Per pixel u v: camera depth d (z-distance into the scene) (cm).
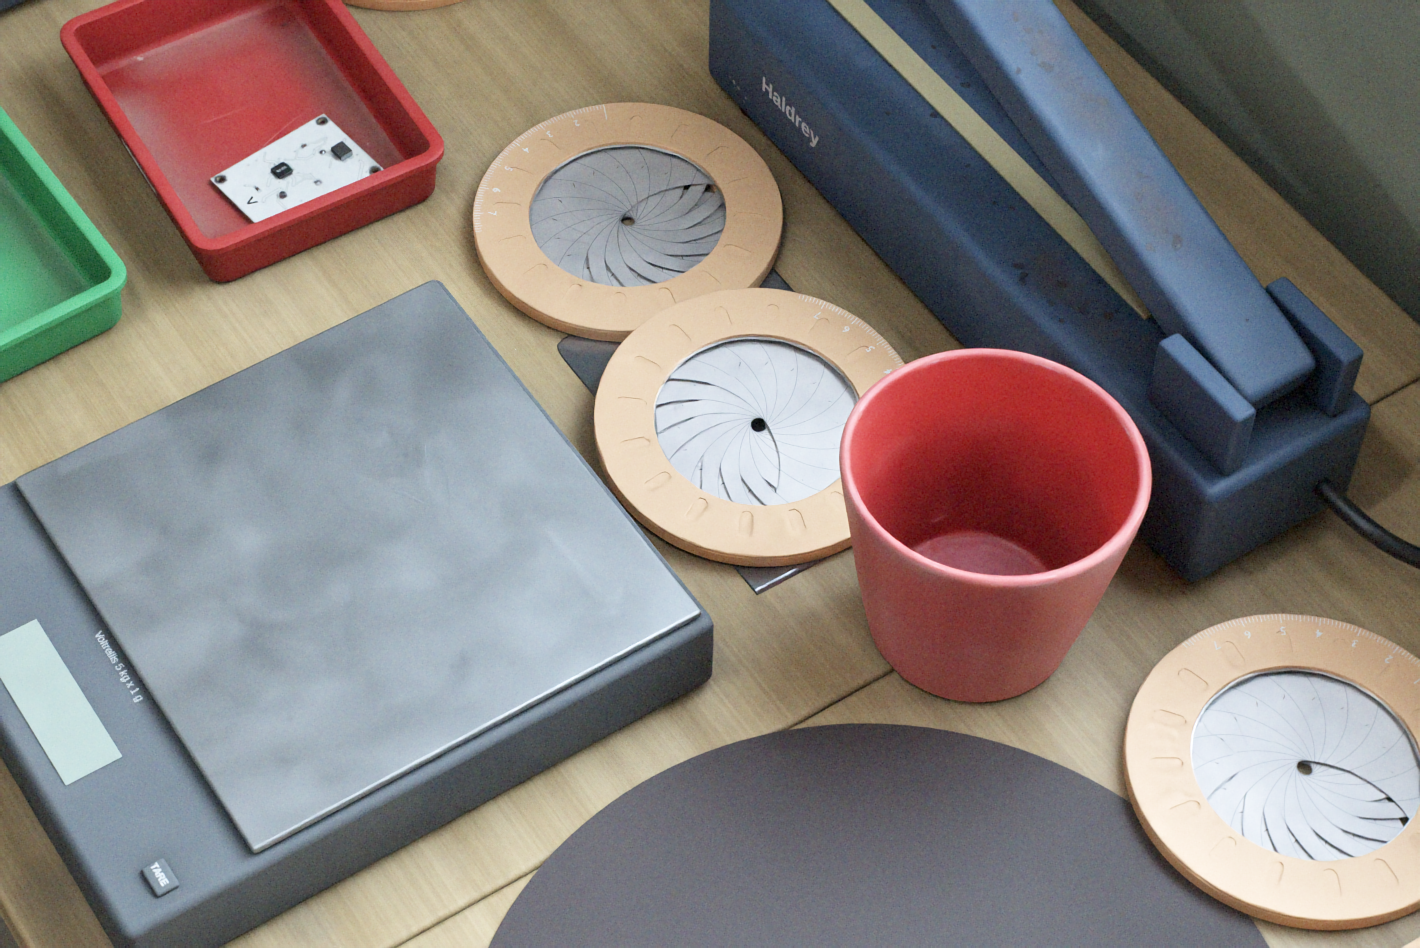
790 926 101.1
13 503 108.2
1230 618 108.6
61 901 102.6
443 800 102.3
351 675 102.6
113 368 117.5
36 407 116.3
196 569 105.6
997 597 98.7
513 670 102.6
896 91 117.1
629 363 114.9
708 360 115.7
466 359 111.4
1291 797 103.4
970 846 102.9
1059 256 111.5
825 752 105.4
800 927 101.1
